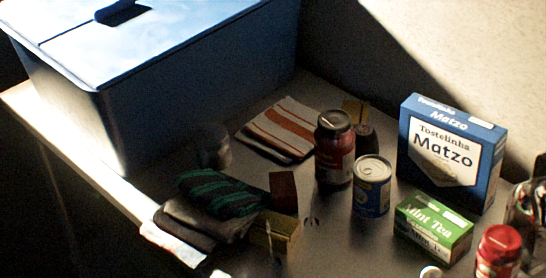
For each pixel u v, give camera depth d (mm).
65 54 1464
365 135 1568
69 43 1492
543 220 1294
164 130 1599
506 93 1461
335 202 1526
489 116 1524
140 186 1595
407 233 1420
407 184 1554
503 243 1283
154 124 1566
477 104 1532
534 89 1407
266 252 1438
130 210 1546
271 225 1437
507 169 1563
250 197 1497
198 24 1521
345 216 1496
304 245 1445
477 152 1386
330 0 1711
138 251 2074
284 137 1661
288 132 1674
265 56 1711
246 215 1462
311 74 1861
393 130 1684
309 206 1522
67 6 1599
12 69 3284
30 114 1803
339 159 1487
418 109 1432
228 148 1598
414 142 1477
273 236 1415
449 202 1510
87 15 1568
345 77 1813
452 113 1417
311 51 1863
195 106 1629
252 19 1607
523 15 1343
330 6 1722
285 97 1767
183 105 1599
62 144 1713
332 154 1478
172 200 1475
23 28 1542
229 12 1549
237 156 1648
